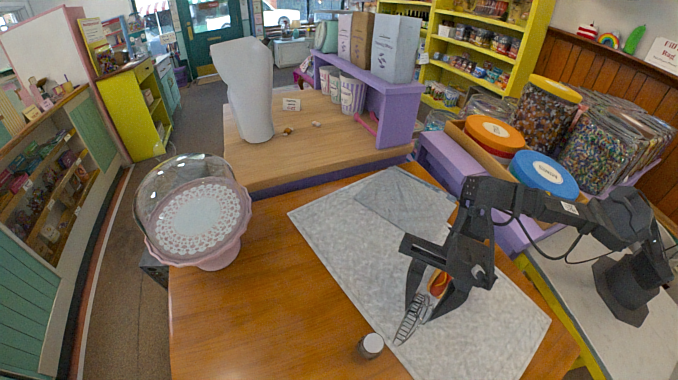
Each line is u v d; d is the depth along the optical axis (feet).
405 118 2.000
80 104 4.096
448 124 2.422
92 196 4.264
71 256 3.144
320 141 2.231
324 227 1.629
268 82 1.941
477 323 1.095
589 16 3.477
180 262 1.026
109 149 5.387
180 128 8.134
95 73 4.559
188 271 1.347
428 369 0.947
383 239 1.557
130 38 9.241
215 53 1.655
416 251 1.043
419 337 1.075
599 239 0.791
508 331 1.032
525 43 4.837
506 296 1.193
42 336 1.928
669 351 0.659
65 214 3.495
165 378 2.501
